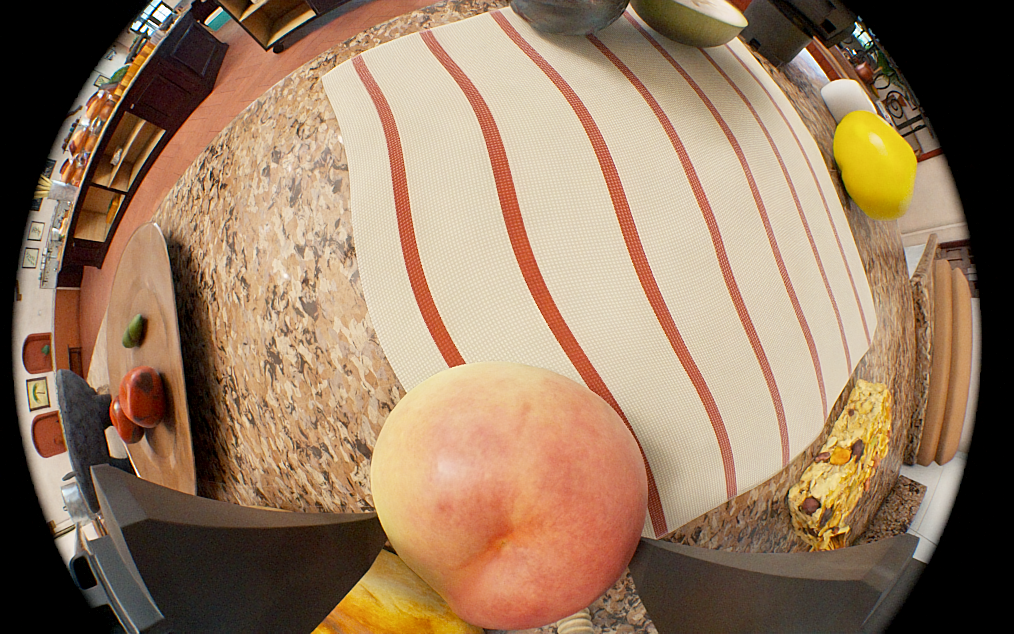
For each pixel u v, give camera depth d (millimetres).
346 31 992
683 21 72
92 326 1382
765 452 114
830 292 105
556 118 114
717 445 116
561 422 58
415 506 53
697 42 84
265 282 127
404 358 122
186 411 112
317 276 124
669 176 112
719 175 108
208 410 134
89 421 91
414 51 115
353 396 126
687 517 118
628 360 117
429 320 121
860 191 73
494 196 117
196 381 134
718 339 114
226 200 127
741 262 111
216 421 134
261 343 128
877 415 73
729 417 115
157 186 1139
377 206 120
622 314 116
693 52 104
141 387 103
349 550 59
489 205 118
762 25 66
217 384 132
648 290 115
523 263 118
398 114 118
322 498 130
